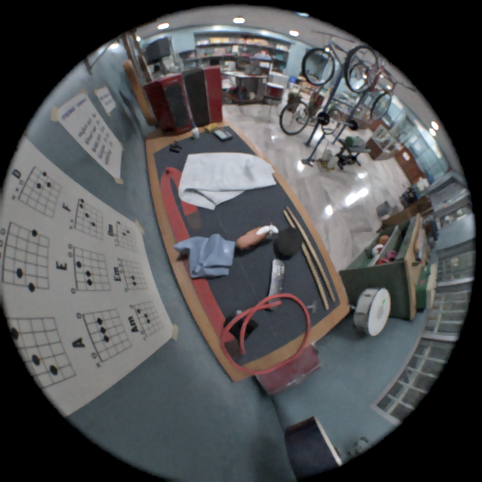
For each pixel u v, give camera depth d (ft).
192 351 0.911
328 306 1.316
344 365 1.824
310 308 1.316
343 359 2.032
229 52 4.541
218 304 1.324
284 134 5.469
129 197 0.988
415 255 1.324
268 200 1.575
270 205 1.561
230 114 5.871
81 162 0.353
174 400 0.372
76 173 0.325
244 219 1.516
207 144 1.792
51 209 0.178
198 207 1.541
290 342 1.244
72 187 0.306
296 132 5.334
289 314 1.306
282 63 6.534
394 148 4.222
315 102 4.432
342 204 4.613
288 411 1.381
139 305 0.647
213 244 1.329
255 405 1.099
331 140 5.738
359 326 1.968
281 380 1.724
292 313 1.308
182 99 1.207
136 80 0.590
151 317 0.699
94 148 0.461
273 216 1.532
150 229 1.275
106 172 0.647
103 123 0.504
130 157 1.148
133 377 0.295
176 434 0.166
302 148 5.256
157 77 3.110
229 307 1.320
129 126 1.165
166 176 1.636
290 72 6.507
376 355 1.314
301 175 4.821
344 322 3.418
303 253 1.447
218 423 0.415
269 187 1.617
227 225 1.499
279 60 5.737
